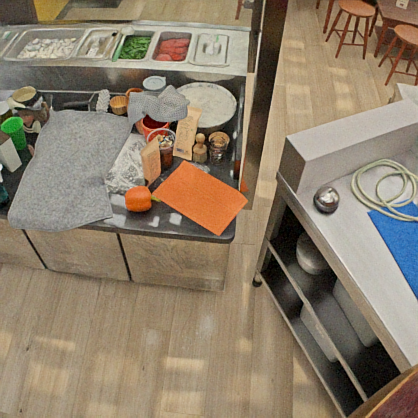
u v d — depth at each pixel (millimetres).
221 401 1702
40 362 1753
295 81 3121
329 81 3153
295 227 1731
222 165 1367
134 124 1474
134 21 1693
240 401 1704
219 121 1392
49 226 1205
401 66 3398
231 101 1461
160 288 2027
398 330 1053
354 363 1378
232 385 1748
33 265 1885
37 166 1330
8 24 1700
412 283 1139
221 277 1772
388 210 1303
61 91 1583
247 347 1860
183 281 1839
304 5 4002
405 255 1198
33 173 1310
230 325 1925
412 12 3188
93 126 1456
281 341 1882
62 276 2035
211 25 1685
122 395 1694
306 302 1539
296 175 1280
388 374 1351
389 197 1342
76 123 1462
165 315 1941
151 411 1659
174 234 1198
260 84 960
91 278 2039
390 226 1263
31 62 1500
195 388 1733
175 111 1324
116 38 1601
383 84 3191
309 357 1684
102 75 1514
